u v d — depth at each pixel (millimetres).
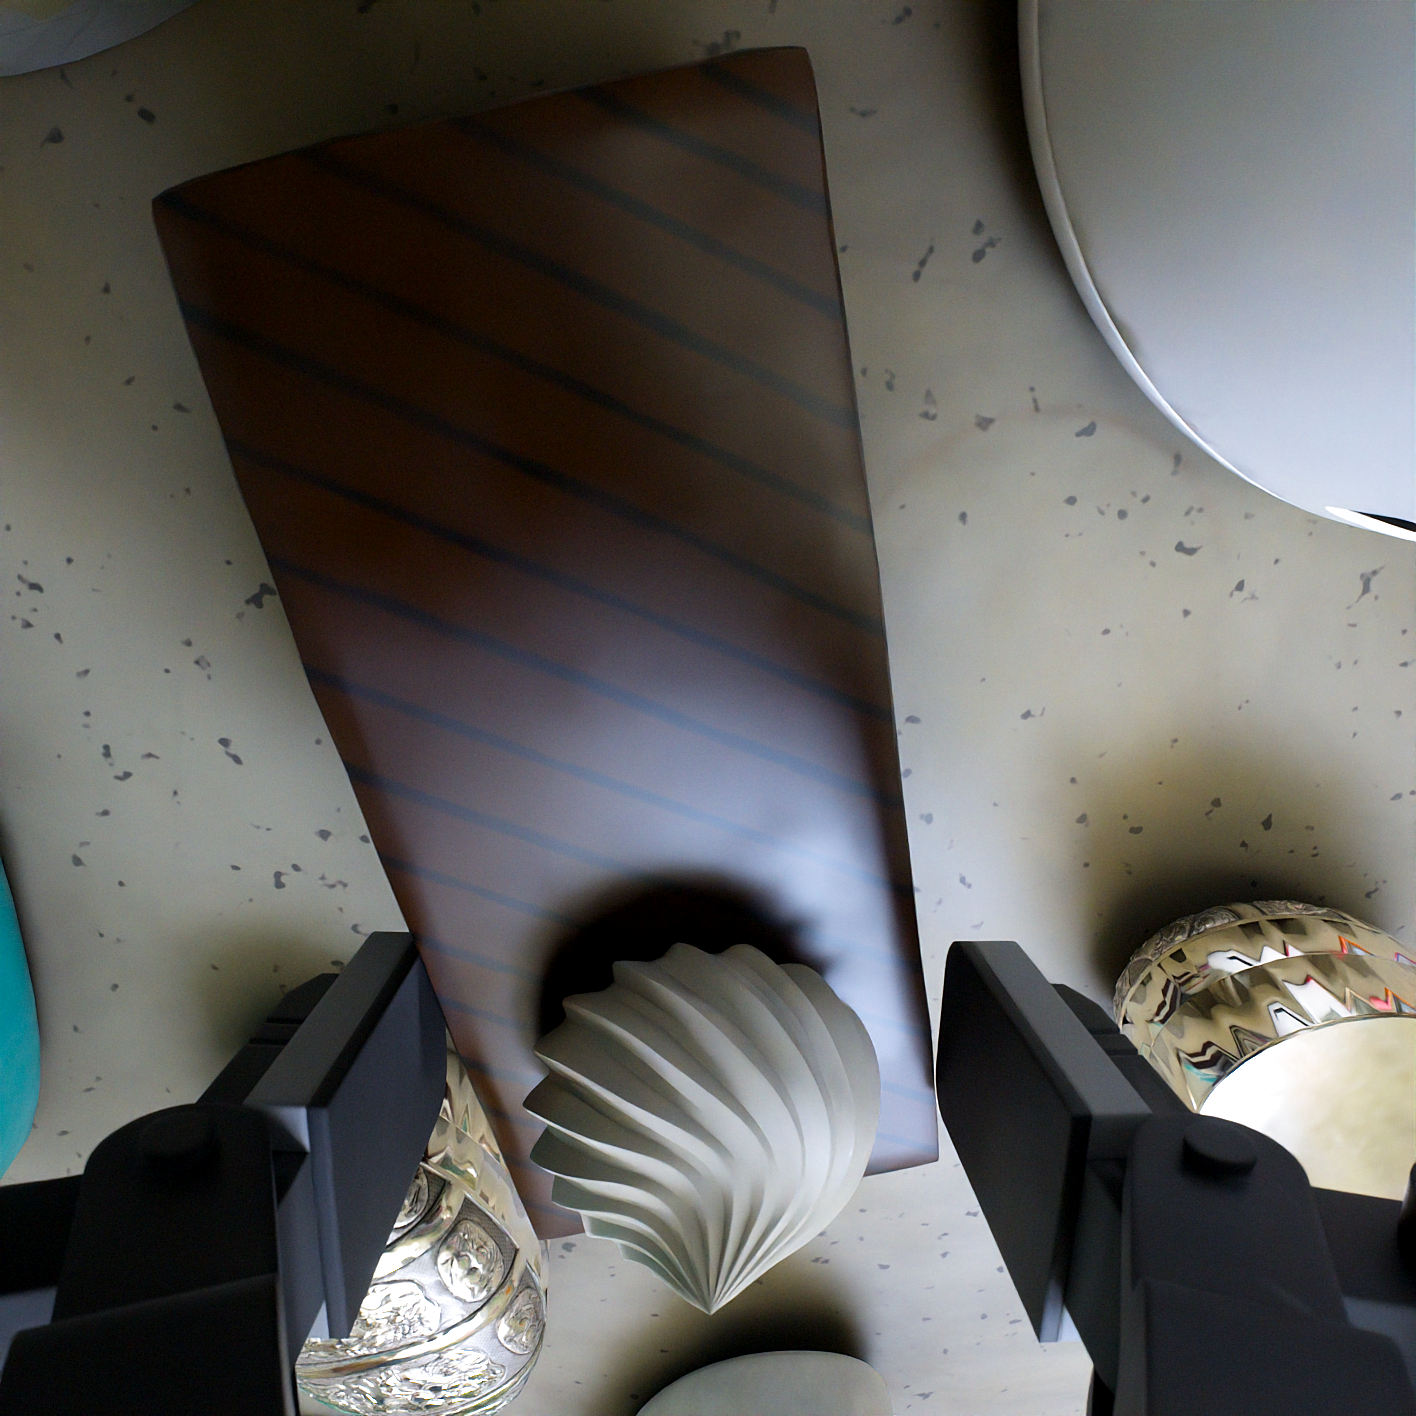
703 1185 85
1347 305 70
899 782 95
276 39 98
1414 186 59
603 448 79
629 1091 86
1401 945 144
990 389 120
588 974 100
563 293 74
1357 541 133
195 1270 53
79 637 123
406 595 82
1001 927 155
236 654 126
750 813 94
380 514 79
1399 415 74
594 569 83
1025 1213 82
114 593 121
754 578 85
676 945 95
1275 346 80
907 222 111
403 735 88
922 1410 212
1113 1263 68
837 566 85
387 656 85
